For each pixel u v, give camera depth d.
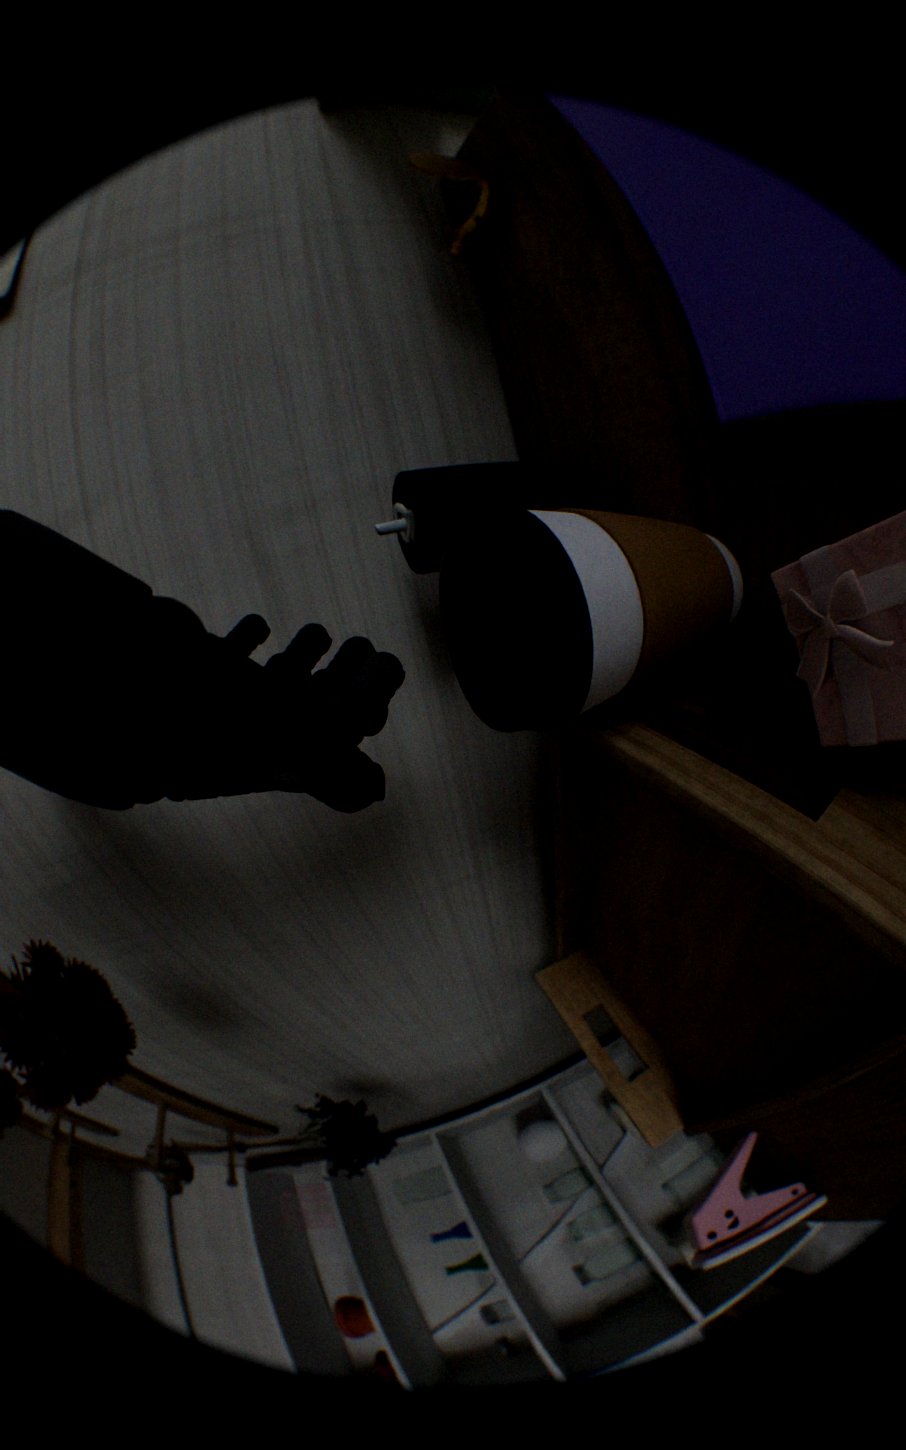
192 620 0.052
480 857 0.322
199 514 0.155
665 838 0.188
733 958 0.146
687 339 0.069
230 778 0.078
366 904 0.299
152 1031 0.277
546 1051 0.707
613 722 0.131
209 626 0.181
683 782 0.095
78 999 0.125
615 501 0.149
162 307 0.082
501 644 0.091
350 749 0.086
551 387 0.143
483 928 0.369
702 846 0.160
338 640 0.213
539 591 0.073
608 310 0.085
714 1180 0.100
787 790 0.107
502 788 0.300
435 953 0.360
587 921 0.319
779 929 0.115
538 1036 0.618
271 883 0.259
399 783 0.264
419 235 0.103
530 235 0.077
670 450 0.107
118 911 0.217
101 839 0.194
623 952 0.265
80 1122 0.294
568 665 0.079
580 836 0.266
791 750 0.091
